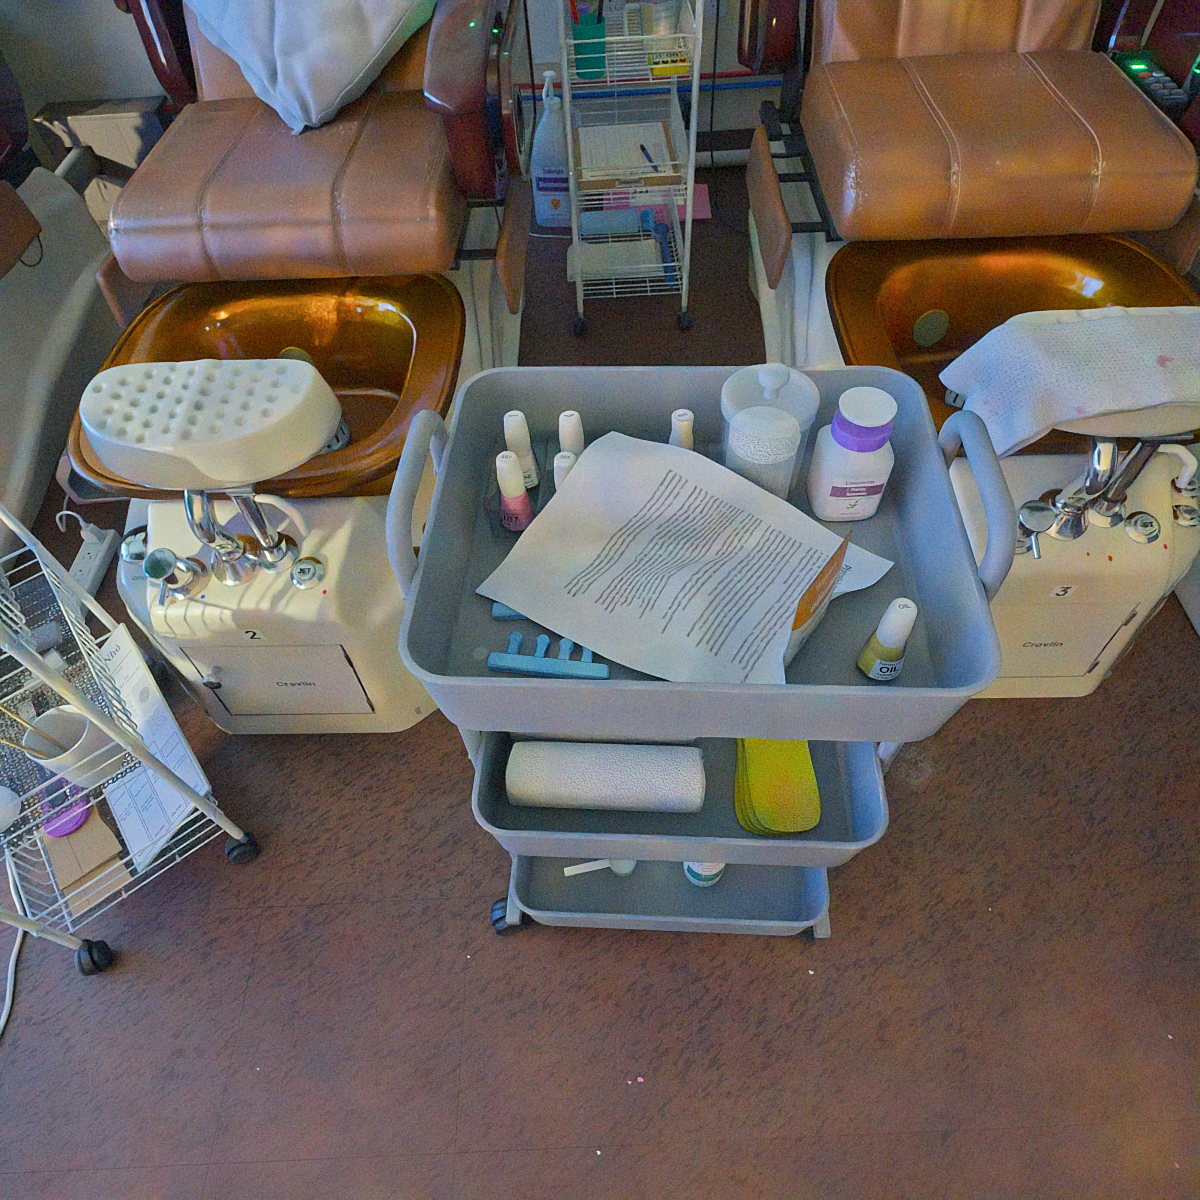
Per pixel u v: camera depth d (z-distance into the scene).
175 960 1.102
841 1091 0.977
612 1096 0.984
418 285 1.311
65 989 1.086
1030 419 0.925
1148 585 1.075
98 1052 1.038
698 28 1.432
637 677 0.596
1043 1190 0.911
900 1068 0.989
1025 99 1.258
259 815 1.225
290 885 1.158
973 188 1.170
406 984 1.071
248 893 1.154
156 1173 0.956
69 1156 0.970
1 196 1.486
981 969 1.052
